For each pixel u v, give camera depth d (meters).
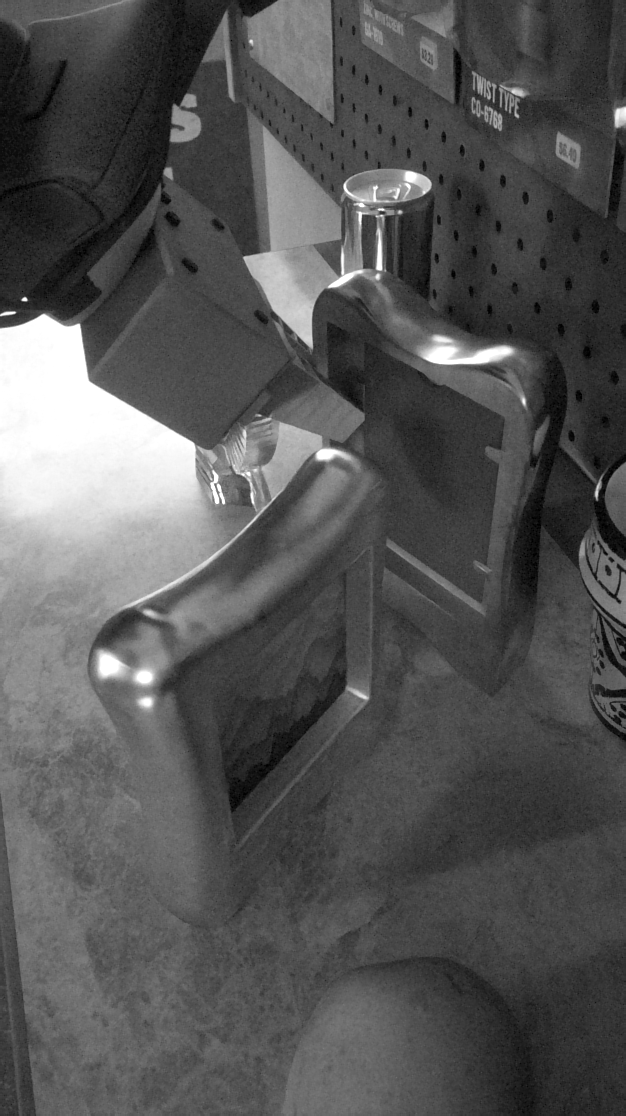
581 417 0.493
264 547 0.293
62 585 0.490
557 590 0.475
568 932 0.344
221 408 0.338
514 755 0.402
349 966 0.338
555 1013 0.323
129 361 0.317
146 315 0.308
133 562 0.501
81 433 0.592
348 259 0.545
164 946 0.345
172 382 0.326
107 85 0.262
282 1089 0.308
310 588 0.296
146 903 0.358
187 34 0.278
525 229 0.500
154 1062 0.316
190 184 1.667
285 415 0.395
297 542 0.295
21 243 0.295
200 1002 0.330
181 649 0.256
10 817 0.388
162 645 0.255
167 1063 0.315
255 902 0.357
